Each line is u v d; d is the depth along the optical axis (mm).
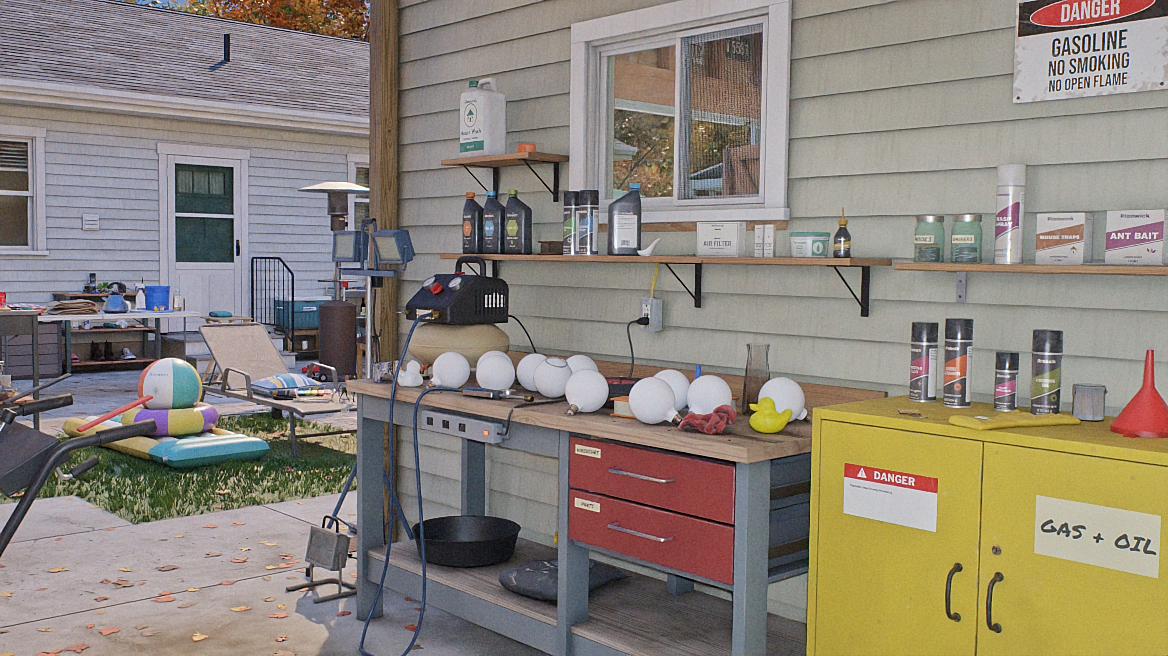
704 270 3515
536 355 3661
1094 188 2622
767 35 3316
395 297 4761
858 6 3068
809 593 2709
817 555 2691
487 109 4043
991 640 2368
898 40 2981
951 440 2421
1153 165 2529
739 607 2703
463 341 3831
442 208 4530
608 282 3827
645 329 3635
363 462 3949
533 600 3414
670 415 2958
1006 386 2657
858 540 2602
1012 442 2320
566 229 3772
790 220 3272
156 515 5554
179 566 4643
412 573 3770
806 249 3041
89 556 4777
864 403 2775
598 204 3696
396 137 4722
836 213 3141
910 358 2993
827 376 3180
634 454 2949
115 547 4928
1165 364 2524
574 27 3881
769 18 3266
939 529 2449
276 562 4722
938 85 2912
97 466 6657
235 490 6093
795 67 3240
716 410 2923
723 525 2735
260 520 5461
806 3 3198
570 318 3972
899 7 2987
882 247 3039
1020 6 2730
